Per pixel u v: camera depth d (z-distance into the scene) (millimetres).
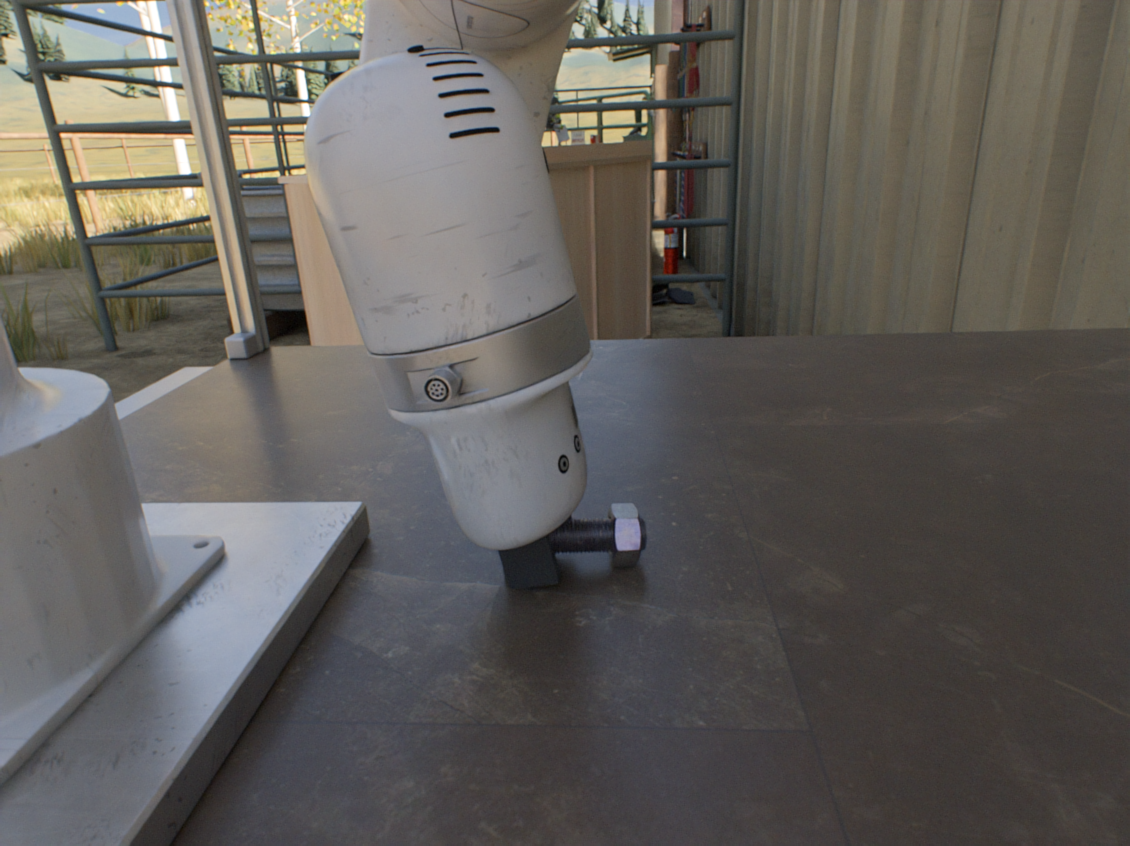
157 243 3546
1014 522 322
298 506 325
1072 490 347
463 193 218
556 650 253
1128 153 867
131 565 236
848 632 256
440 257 221
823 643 251
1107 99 906
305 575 272
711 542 315
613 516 294
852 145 1811
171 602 255
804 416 450
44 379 255
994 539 309
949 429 422
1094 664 237
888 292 1620
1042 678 232
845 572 290
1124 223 878
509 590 287
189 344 3827
